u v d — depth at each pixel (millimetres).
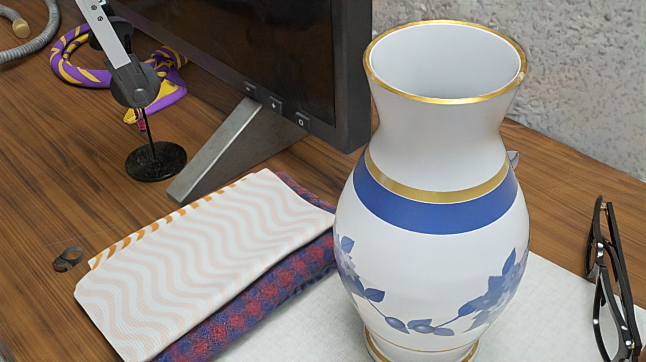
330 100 514
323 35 483
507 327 478
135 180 623
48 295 521
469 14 676
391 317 383
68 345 484
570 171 605
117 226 577
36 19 888
